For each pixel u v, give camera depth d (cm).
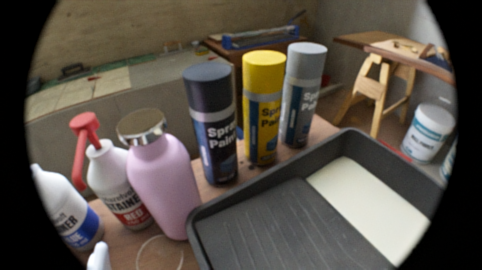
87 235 22.5
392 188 30.0
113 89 96.6
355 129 34.6
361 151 34.3
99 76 113.8
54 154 89.3
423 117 112.4
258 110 29.1
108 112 96.1
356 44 120.2
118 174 21.2
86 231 22.4
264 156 34.9
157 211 20.5
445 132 102.8
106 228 26.7
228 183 32.8
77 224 21.0
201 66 25.0
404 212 26.3
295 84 32.1
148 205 20.1
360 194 30.0
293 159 29.3
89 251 23.3
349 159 36.3
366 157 33.6
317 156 32.4
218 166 29.6
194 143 137.4
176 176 19.0
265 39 149.3
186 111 121.0
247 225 23.2
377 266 18.8
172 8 141.4
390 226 24.9
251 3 172.0
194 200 23.2
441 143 109.0
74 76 115.9
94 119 18.7
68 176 99.1
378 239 23.7
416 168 26.2
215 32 169.0
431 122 106.9
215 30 168.0
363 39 129.6
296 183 29.7
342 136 34.5
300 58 29.5
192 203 22.9
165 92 107.7
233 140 28.6
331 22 205.6
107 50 132.1
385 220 25.8
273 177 28.1
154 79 106.6
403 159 27.9
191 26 155.8
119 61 136.3
